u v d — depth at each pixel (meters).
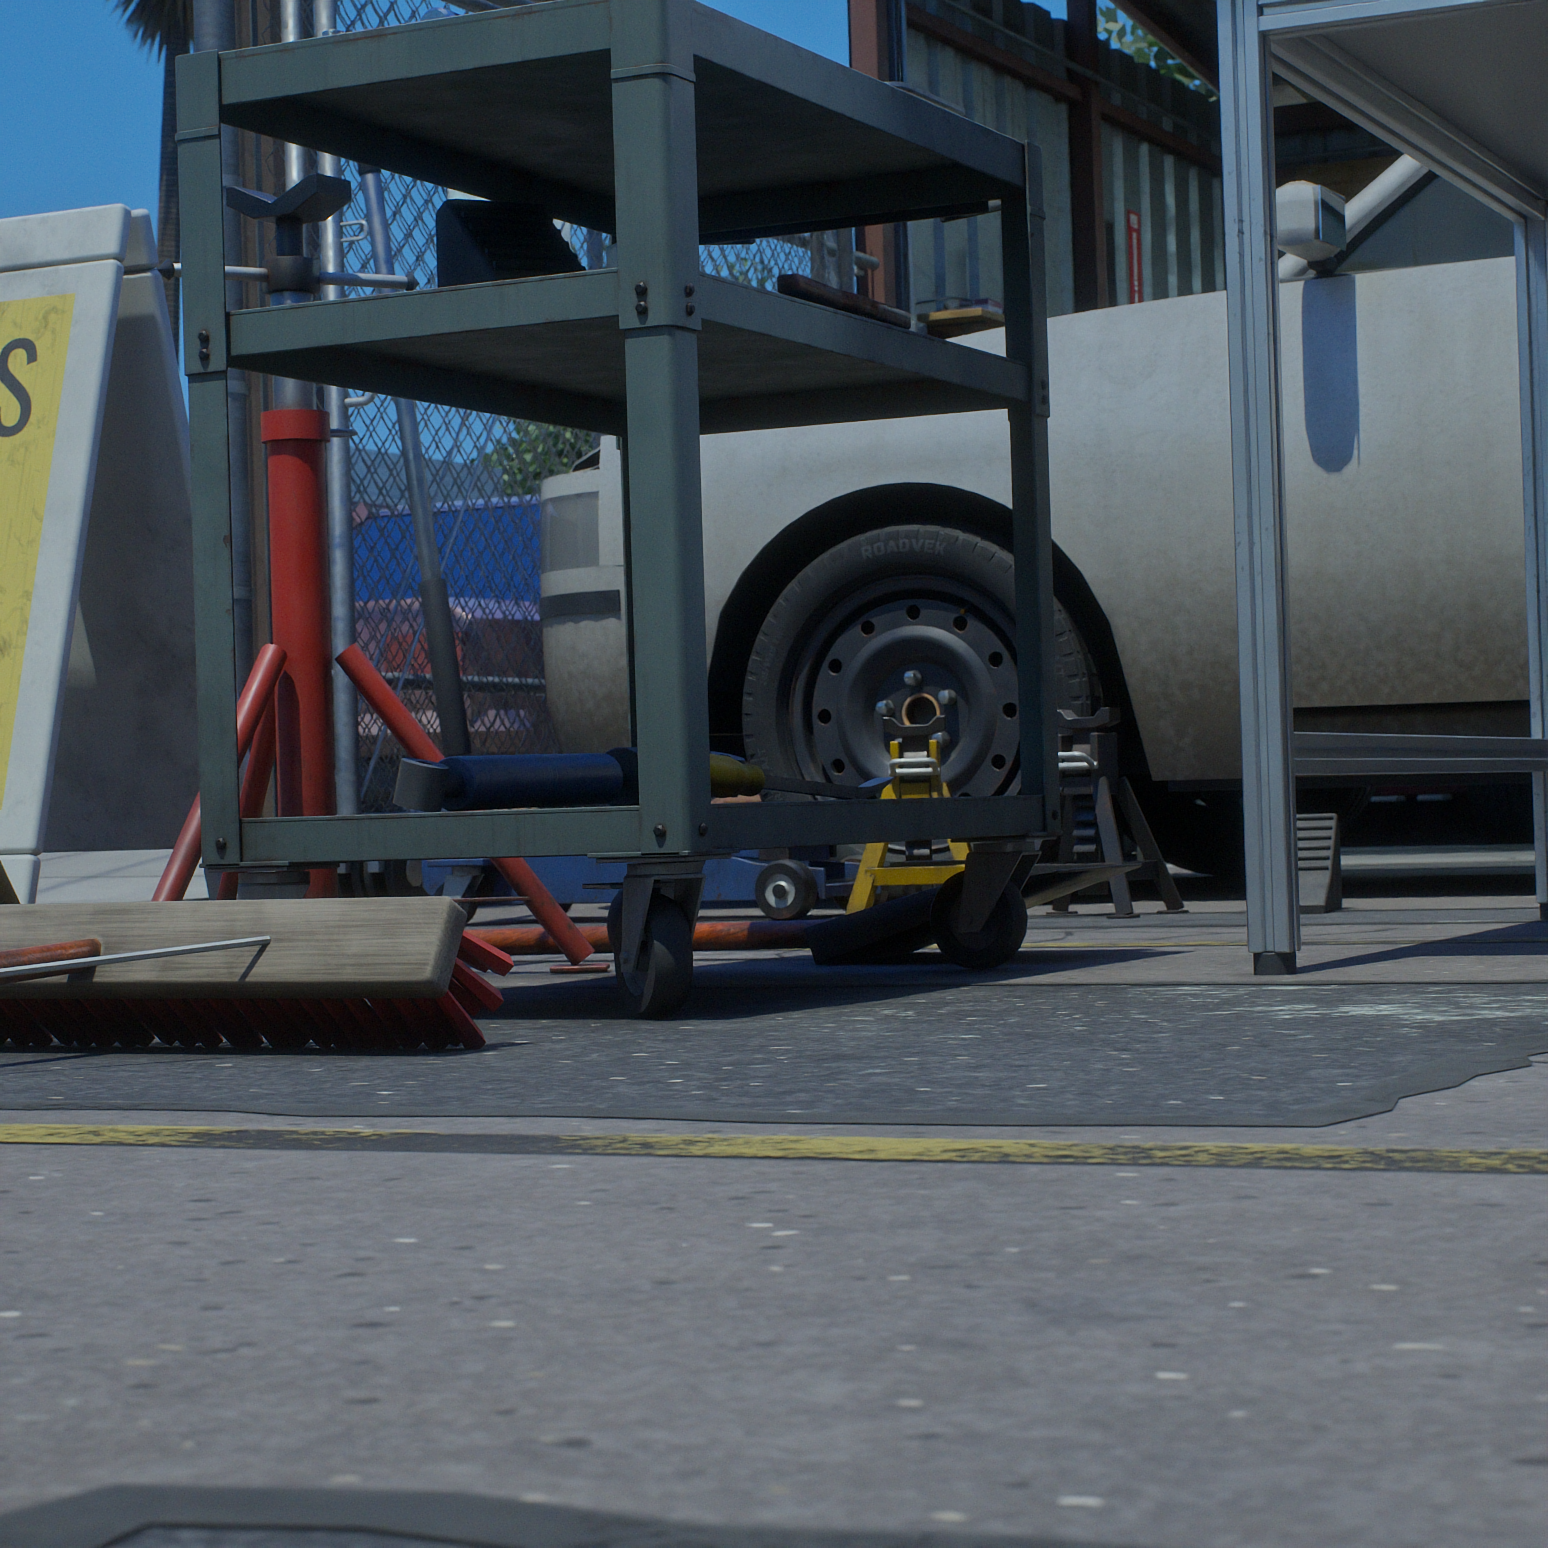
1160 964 3.322
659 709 2.627
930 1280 1.167
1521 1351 0.983
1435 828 9.887
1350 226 5.131
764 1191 1.455
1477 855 8.149
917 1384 0.959
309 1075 2.208
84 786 4.237
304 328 2.776
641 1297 1.148
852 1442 0.874
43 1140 1.787
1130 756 5.574
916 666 5.403
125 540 4.110
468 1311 1.128
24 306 3.972
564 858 5.140
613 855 2.645
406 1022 2.422
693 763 2.629
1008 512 5.600
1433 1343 1.002
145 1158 1.687
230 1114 1.928
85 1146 1.761
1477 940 3.628
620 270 2.637
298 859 2.780
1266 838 3.072
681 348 2.634
